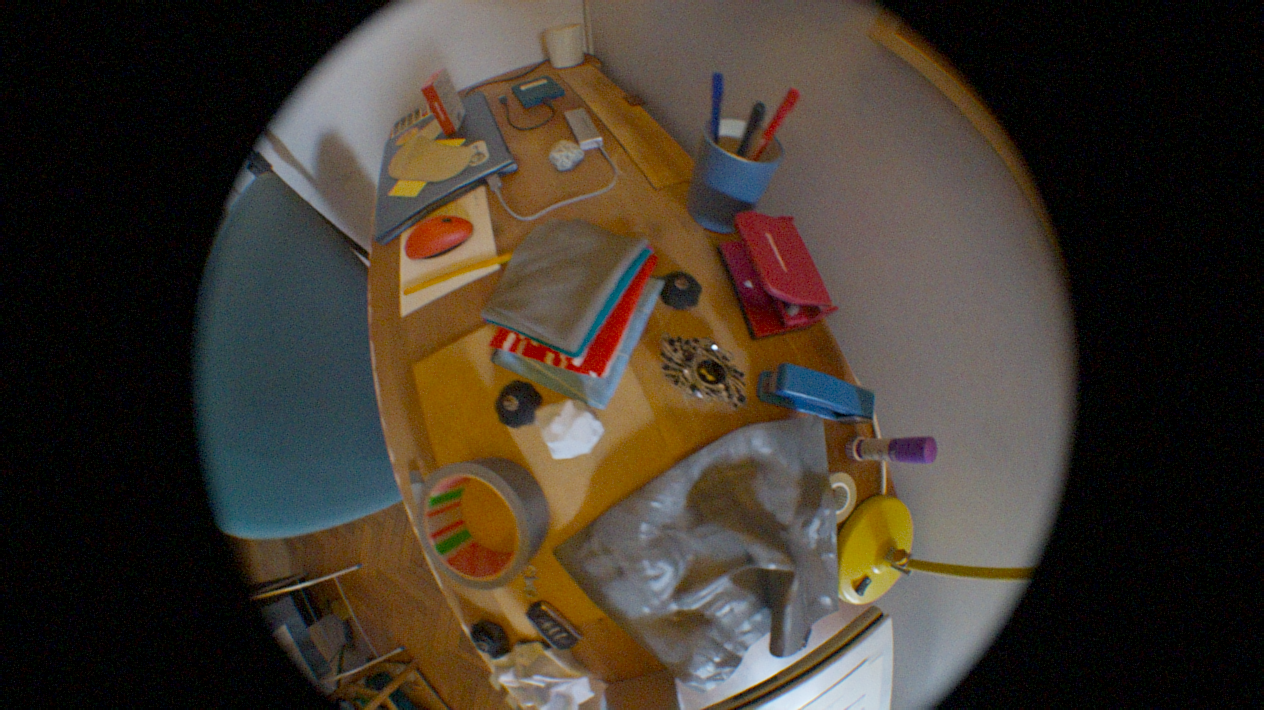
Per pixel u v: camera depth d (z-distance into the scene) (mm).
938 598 166
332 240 222
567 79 357
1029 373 75
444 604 789
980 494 127
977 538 124
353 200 446
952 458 161
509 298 241
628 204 284
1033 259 51
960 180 82
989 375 113
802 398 203
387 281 261
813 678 173
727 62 194
